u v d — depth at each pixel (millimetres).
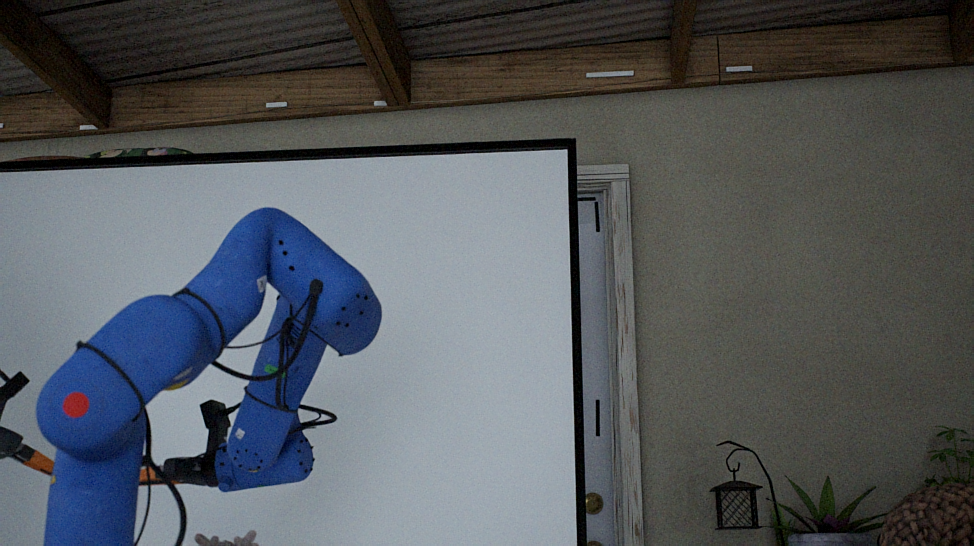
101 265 2517
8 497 2404
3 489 2410
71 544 1192
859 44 3500
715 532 3217
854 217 3404
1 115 3756
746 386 3311
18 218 2567
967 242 3349
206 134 3702
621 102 3577
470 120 3615
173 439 2399
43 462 1727
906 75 3500
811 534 2724
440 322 2404
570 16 3408
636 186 3501
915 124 3457
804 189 3442
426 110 3640
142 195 2550
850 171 3441
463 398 2357
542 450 2313
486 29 3471
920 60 3466
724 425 3289
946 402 3240
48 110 3742
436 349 2390
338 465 2349
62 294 2509
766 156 3481
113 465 1245
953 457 3200
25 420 2444
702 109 3542
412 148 2494
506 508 2291
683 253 3432
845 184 3433
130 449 1262
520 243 2430
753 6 3399
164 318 1196
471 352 2380
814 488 3218
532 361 2362
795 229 3414
